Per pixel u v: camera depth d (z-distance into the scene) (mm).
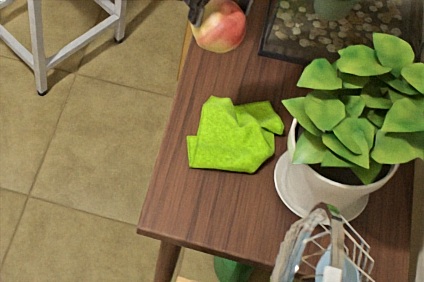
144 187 2006
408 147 941
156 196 1165
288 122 1239
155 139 2094
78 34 2324
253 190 1167
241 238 1120
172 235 1126
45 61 2096
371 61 984
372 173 959
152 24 2342
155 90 2192
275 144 1215
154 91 2191
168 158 1204
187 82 1292
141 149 2076
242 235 1123
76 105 2167
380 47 999
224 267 1780
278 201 1155
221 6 1029
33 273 1871
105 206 1975
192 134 1230
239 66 1310
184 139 1225
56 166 2050
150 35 2315
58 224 1948
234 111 1240
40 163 2058
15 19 2367
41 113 2154
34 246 1914
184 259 1884
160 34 2317
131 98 2178
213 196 1163
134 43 2298
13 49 2145
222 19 1023
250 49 1332
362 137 939
